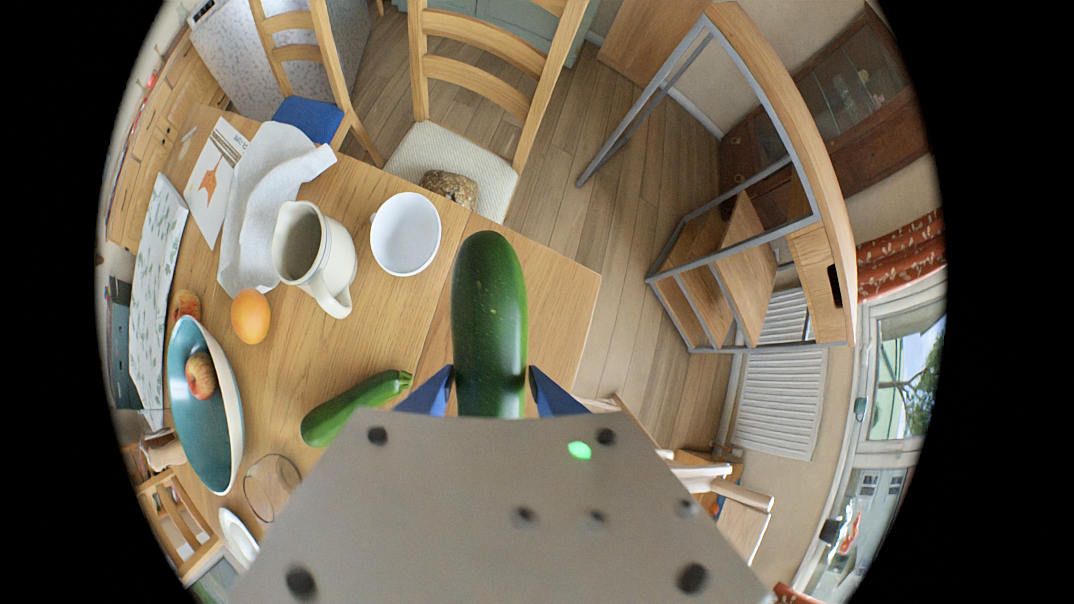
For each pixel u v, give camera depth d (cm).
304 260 30.6
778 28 67.3
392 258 35.0
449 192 61.2
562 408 11.4
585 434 7.3
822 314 47.7
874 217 41.5
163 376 17.4
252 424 26.6
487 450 6.5
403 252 36.6
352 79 108.3
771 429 86.3
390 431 6.6
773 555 48.0
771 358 102.7
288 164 29.6
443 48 129.7
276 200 32.2
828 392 60.5
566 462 6.1
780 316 103.6
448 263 38.4
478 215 40.3
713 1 85.2
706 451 124.5
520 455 6.4
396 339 35.3
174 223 21.5
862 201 50.5
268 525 22.8
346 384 32.6
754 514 27.4
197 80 45.6
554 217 125.3
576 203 128.9
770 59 41.4
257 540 20.5
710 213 116.6
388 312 35.6
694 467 38.6
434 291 37.4
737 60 39.8
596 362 118.8
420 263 36.4
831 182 41.8
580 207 129.0
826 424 55.3
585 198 130.4
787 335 95.3
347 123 72.4
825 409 59.1
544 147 130.5
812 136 41.2
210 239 28.2
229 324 28.0
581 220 128.0
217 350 21.4
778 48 77.7
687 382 127.6
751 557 22.3
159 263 20.1
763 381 103.1
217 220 29.2
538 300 40.2
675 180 146.9
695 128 162.5
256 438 26.4
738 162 134.2
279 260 23.4
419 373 35.2
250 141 32.9
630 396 119.6
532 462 6.1
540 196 125.6
